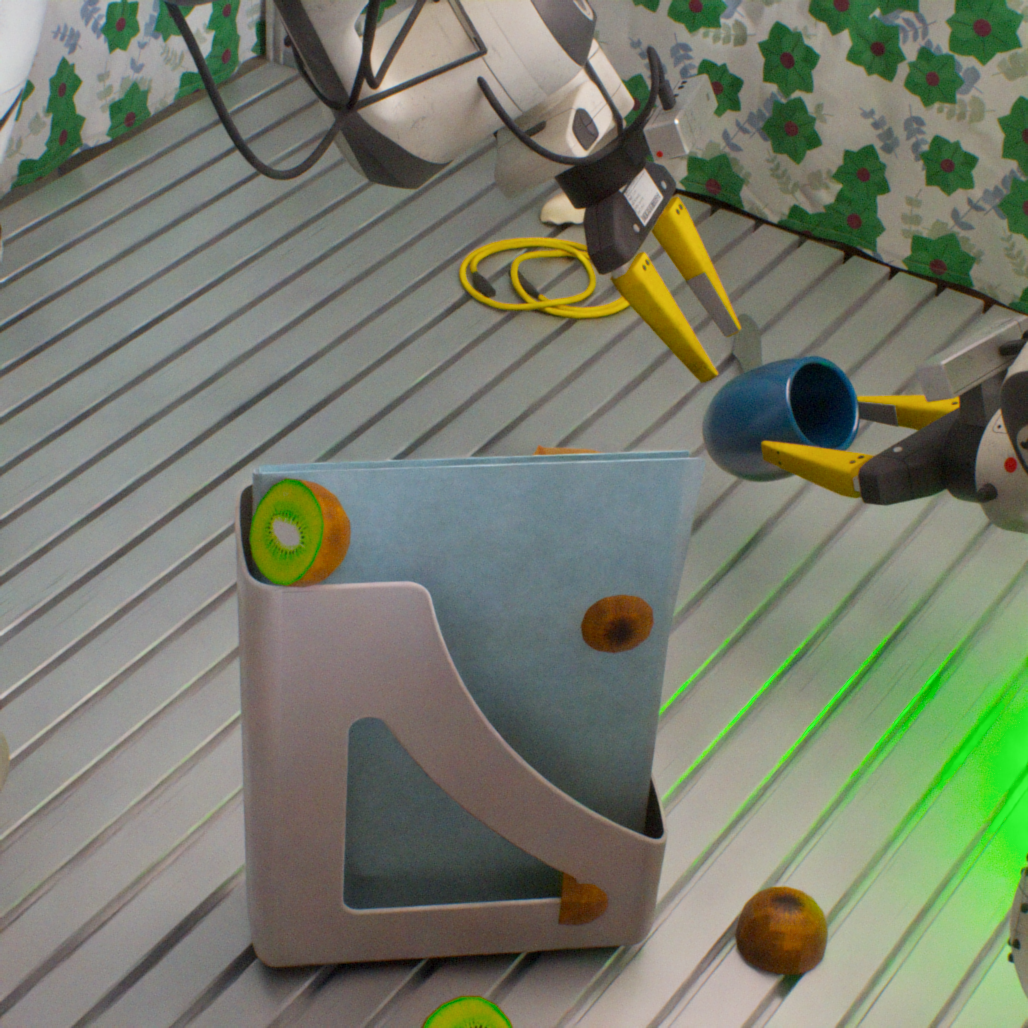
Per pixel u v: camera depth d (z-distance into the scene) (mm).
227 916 1492
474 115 1569
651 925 1482
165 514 1822
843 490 1641
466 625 1369
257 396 1962
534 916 1455
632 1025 1442
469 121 1571
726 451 1752
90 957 1458
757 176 2230
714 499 1882
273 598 1282
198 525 1811
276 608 1286
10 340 1998
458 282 2119
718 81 2207
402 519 1320
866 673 1741
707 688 1697
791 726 1670
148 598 1738
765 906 1485
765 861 1562
